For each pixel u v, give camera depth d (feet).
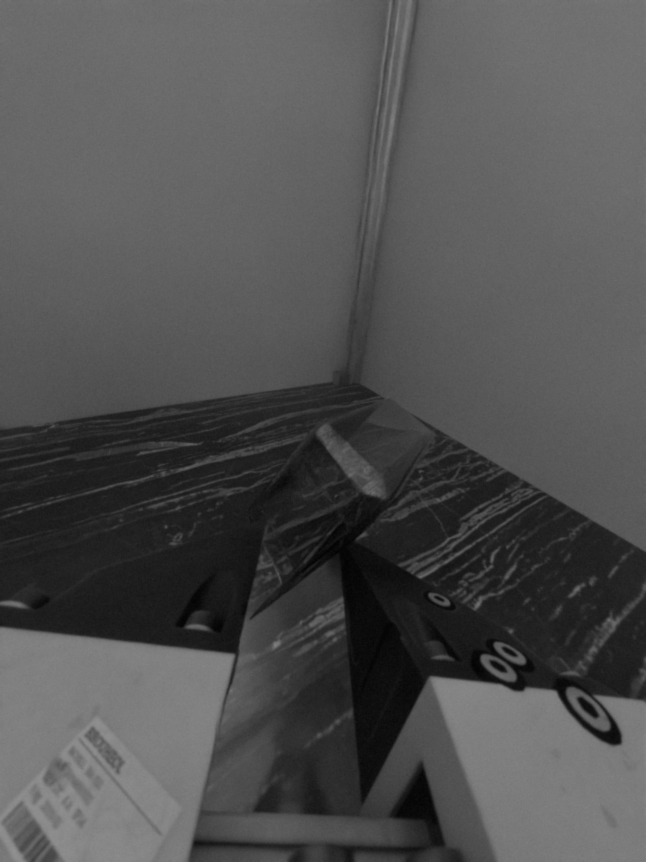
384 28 1.581
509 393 1.499
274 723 0.641
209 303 1.815
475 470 1.570
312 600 0.886
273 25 1.370
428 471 1.530
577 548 1.142
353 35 1.540
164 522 1.108
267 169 1.632
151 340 1.749
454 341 1.723
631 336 1.066
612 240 1.060
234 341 2.015
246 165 1.575
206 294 1.782
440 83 1.493
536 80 1.158
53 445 1.492
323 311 2.264
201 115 1.393
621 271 1.055
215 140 1.462
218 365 2.040
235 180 1.582
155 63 1.244
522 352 1.405
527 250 1.301
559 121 1.122
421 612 0.207
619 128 0.992
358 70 1.626
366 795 0.169
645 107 0.934
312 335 2.320
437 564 1.031
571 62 1.061
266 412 2.012
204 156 1.470
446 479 1.479
